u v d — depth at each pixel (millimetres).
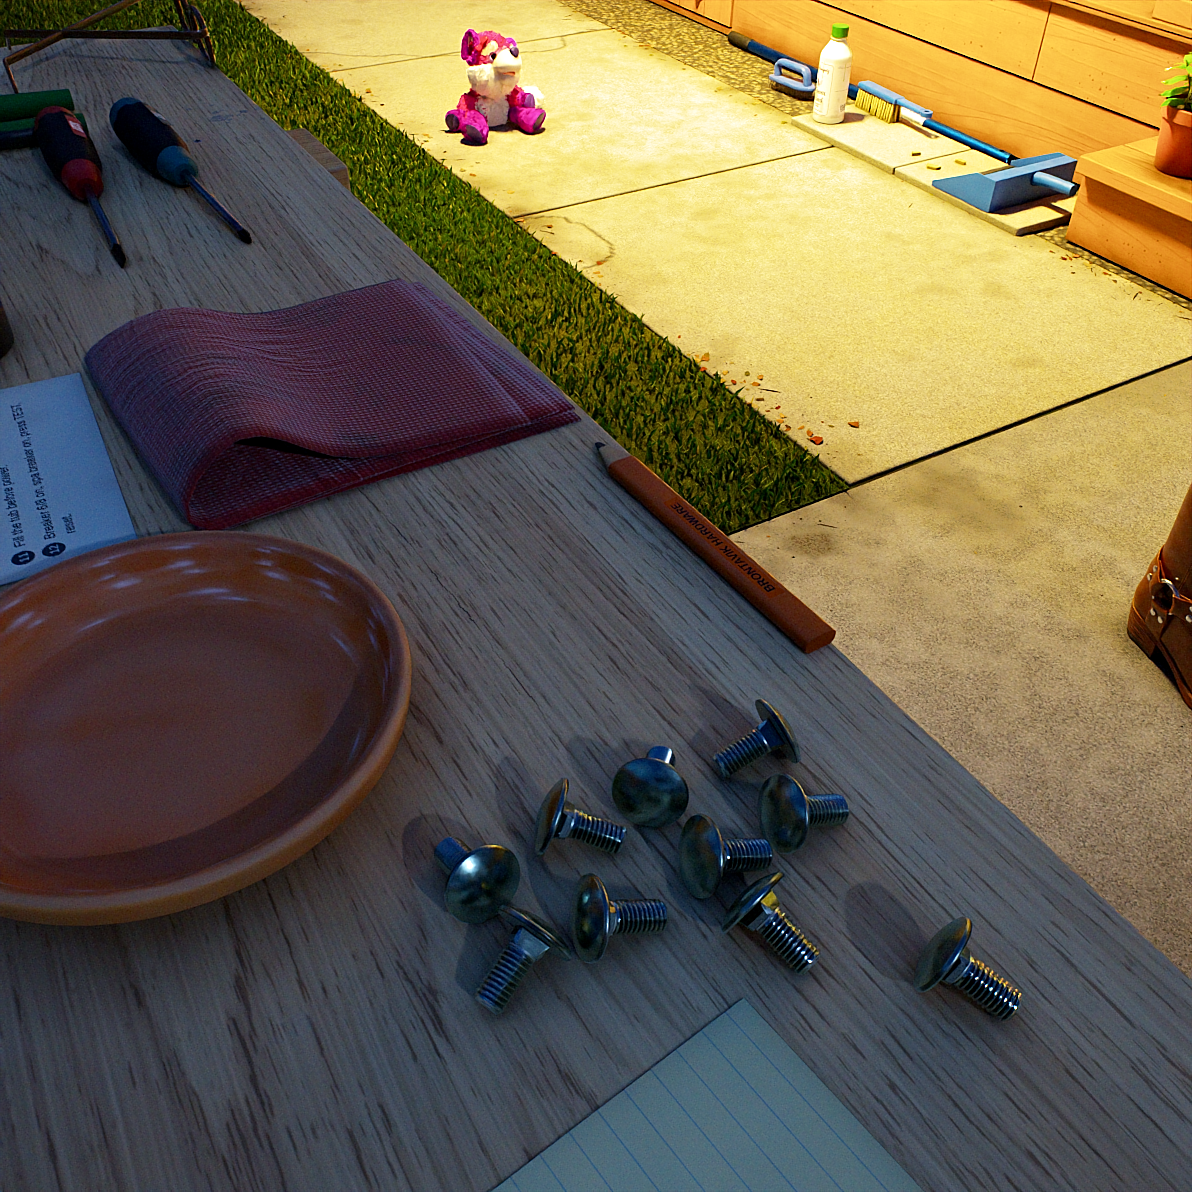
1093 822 1350
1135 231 2422
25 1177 272
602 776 367
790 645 414
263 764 357
